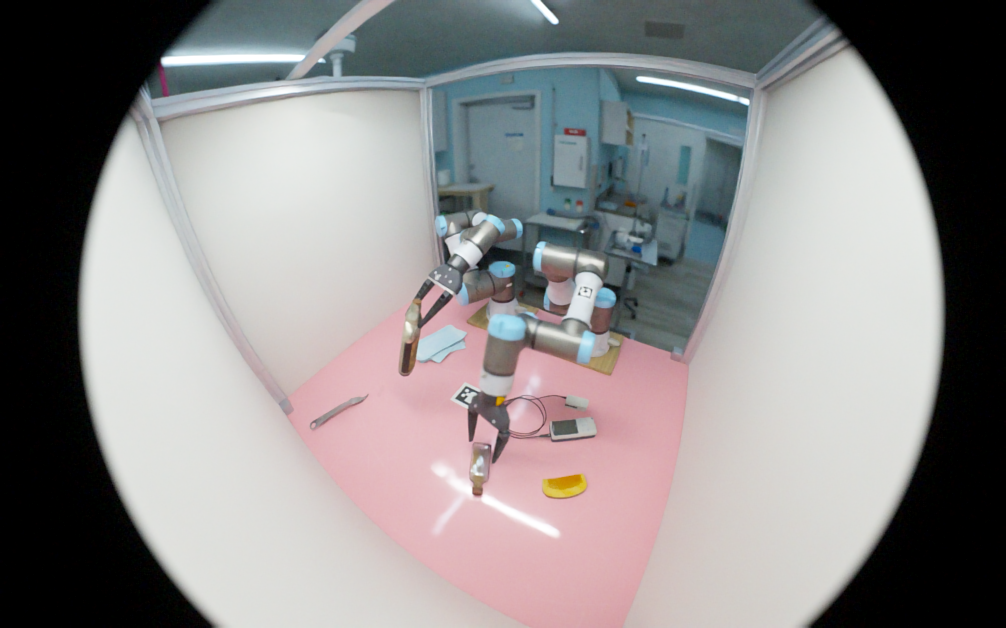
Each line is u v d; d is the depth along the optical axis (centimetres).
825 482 10.8
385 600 13.0
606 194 293.6
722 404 43.9
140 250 11.1
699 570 20.8
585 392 79.0
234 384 27.5
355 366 86.4
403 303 116.0
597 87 175.8
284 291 64.6
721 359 53.6
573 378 83.8
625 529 44.3
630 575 34.9
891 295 8.8
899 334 7.6
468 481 56.8
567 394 78.8
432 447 64.1
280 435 36.4
